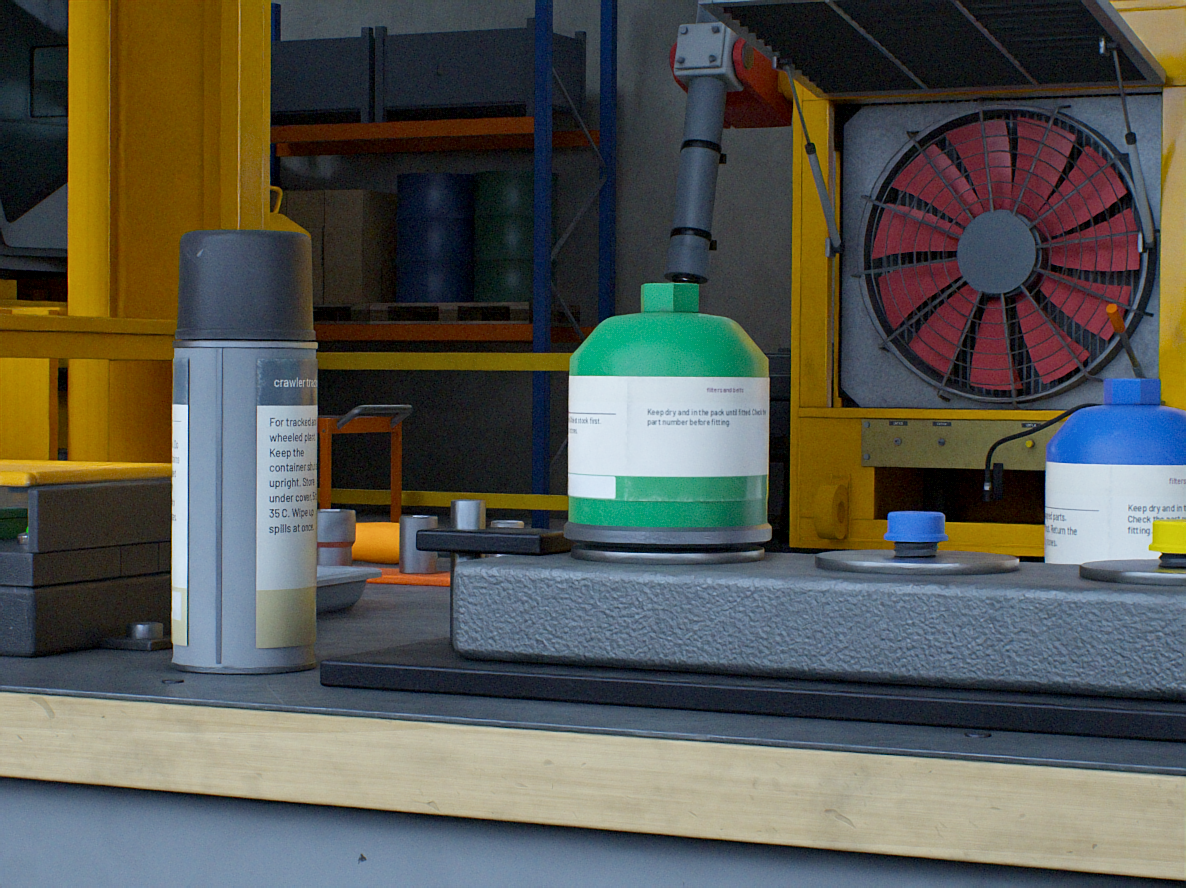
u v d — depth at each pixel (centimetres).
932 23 737.4
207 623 119.5
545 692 110.3
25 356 486.3
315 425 121.8
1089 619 102.9
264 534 119.3
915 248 829.4
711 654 109.8
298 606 120.5
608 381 113.9
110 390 575.5
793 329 834.1
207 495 119.4
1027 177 808.9
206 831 114.0
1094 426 127.4
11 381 578.8
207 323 119.3
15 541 133.6
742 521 114.5
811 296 831.3
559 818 103.4
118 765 112.3
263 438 119.2
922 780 97.0
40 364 575.4
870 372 845.1
